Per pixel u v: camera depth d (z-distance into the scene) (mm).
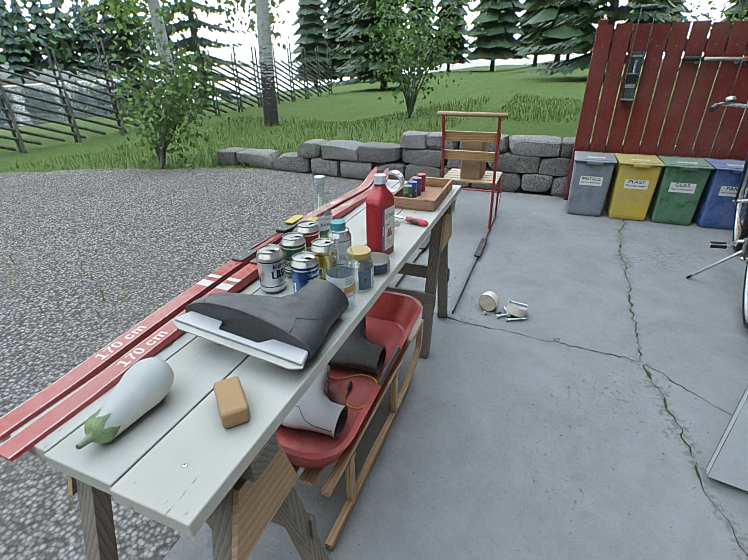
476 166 3276
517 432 1610
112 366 821
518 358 2000
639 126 3623
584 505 1347
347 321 971
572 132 4601
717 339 2107
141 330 917
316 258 1026
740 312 2320
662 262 2883
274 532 1285
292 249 1118
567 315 2320
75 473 638
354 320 982
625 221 3587
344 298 954
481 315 2334
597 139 3778
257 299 863
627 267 2824
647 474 1442
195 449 660
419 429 1630
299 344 806
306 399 1316
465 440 1580
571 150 4009
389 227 1248
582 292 2540
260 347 803
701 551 1217
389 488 1410
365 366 1506
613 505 1345
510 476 1442
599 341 2108
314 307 883
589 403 1737
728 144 3453
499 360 1990
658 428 1616
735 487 1393
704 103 3398
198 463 637
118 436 685
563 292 2544
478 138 3069
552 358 1995
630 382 1843
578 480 1426
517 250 3094
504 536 1264
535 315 2325
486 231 3436
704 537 1252
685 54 3313
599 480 1424
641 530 1274
